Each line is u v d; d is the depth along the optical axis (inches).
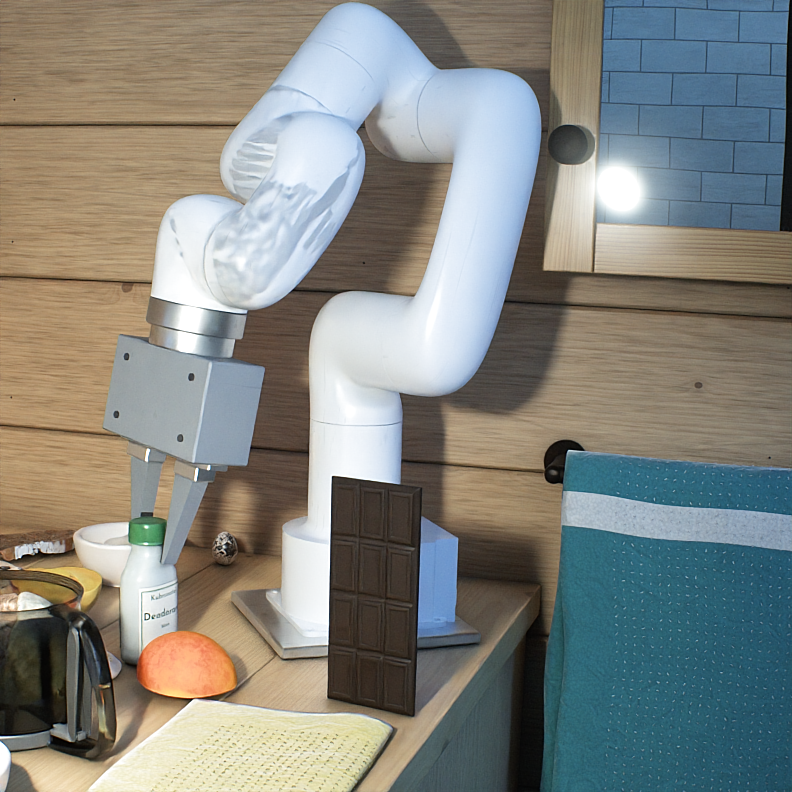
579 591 51.46
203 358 42.26
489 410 55.47
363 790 35.59
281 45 55.92
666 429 53.66
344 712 39.50
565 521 51.26
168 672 40.87
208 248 41.78
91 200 59.05
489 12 53.49
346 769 36.08
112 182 58.68
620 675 51.48
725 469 50.14
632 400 53.88
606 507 50.77
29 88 59.23
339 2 55.05
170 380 43.12
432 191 54.99
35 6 58.69
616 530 50.83
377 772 36.77
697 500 50.02
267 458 58.31
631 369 53.74
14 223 60.20
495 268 44.73
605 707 51.77
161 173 58.02
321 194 42.41
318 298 56.82
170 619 44.85
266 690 42.67
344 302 47.41
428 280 44.23
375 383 46.51
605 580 51.16
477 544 56.30
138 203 58.47
